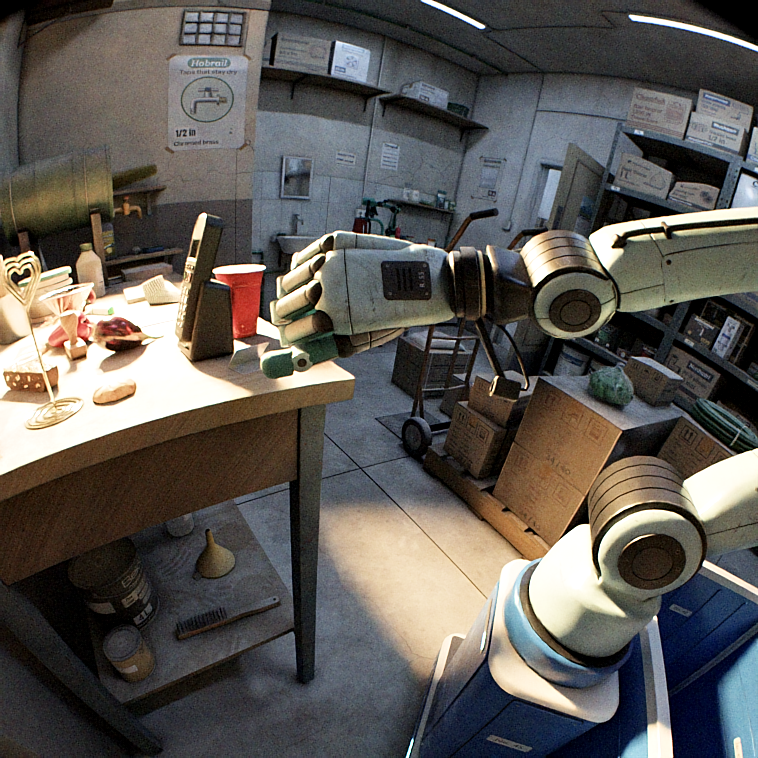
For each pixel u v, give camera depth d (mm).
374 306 265
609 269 206
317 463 561
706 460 1137
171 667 832
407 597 1360
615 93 1212
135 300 713
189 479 463
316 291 257
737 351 1675
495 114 2106
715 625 707
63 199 610
